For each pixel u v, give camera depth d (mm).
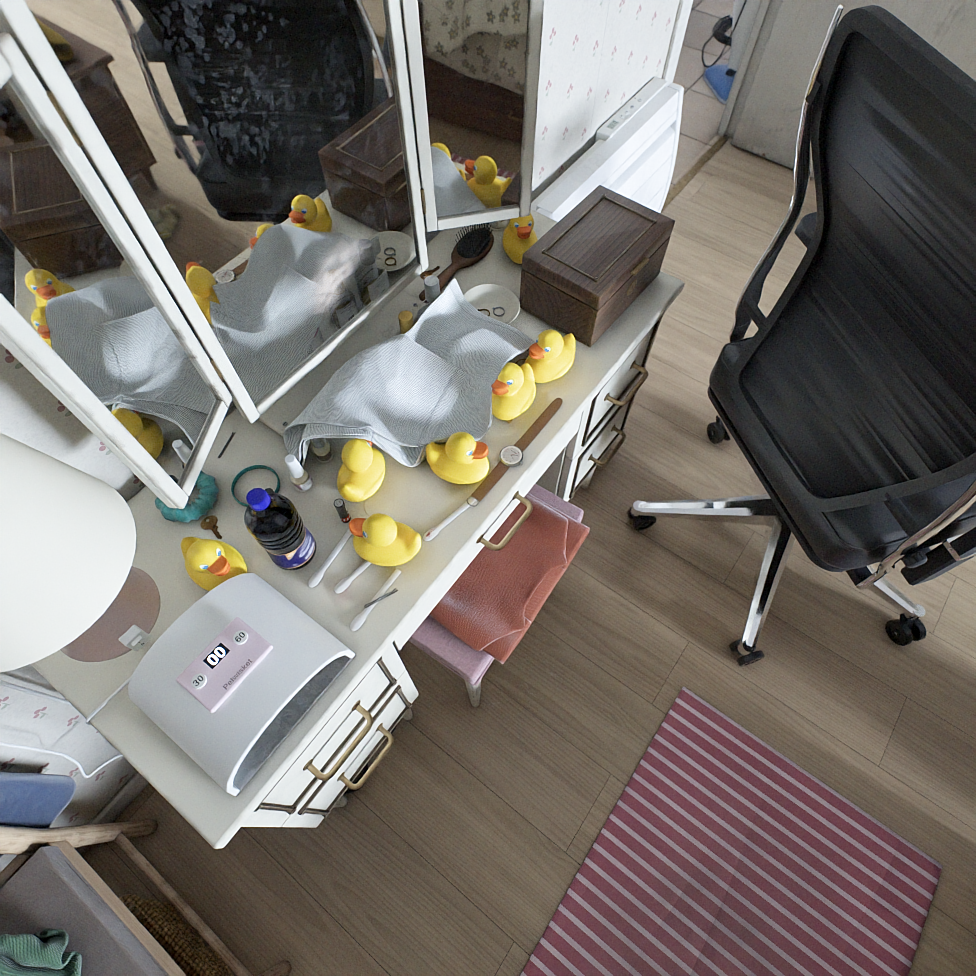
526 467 921
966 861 1331
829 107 786
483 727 1454
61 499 588
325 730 831
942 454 921
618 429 1363
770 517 1527
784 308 1124
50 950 838
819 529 1097
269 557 852
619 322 1060
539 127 1289
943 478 916
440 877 1312
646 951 1250
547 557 1160
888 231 802
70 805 1218
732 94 2416
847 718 1465
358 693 864
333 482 909
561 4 1134
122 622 766
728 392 1249
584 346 1034
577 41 1238
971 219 650
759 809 1370
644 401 1910
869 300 972
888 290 910
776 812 1367
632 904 1285
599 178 1456
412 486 905
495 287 1073
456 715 1466
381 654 803
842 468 1040
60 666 782
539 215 1192
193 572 802
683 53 2845
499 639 1074
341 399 883
